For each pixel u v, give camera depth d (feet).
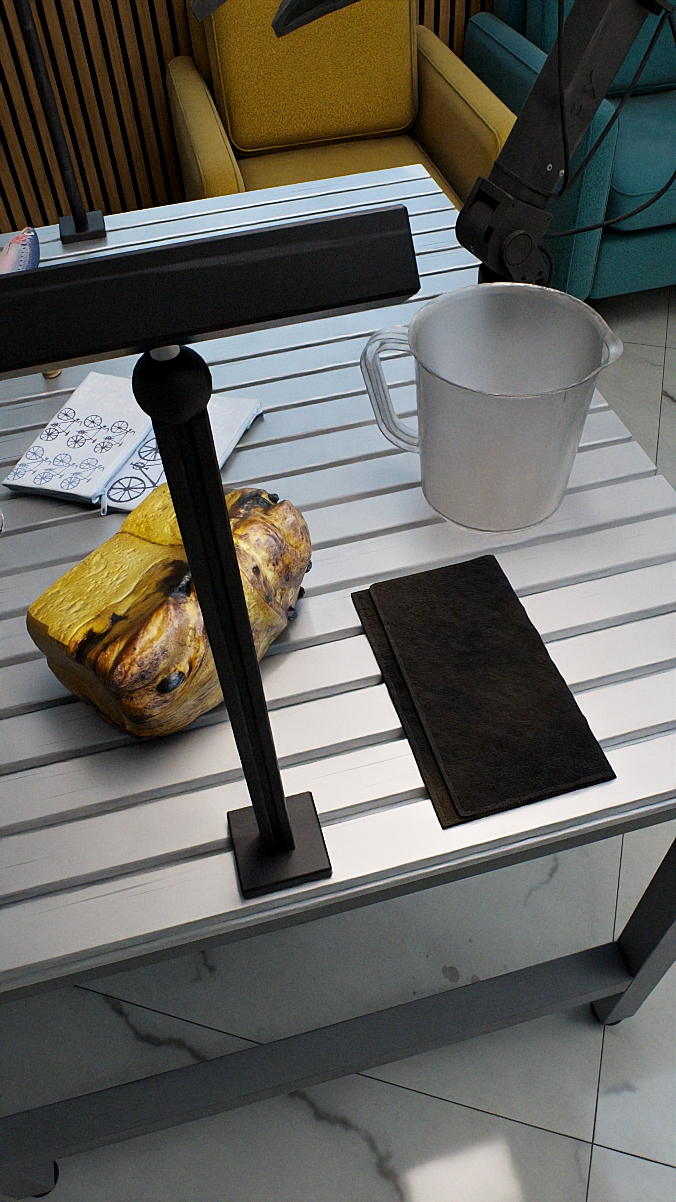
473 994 3.306
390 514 2.594
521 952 4.111
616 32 2.486
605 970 3.338
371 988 4.038
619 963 3.352
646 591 2.354
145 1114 3.091
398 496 2.643
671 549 2.449
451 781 1.984
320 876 1.863
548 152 2.666
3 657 2.314
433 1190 3.508
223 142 5.614
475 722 2.082
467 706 2.113
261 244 0.886
